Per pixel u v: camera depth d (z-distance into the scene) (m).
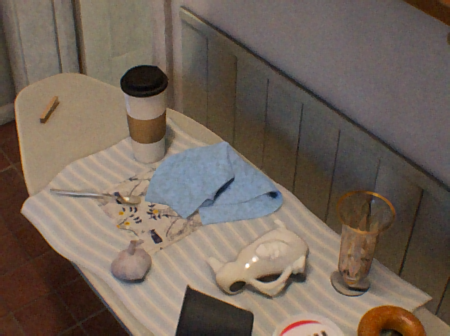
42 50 2.523
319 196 1.346
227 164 1.225
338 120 1.201
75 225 1.152
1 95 2.713
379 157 1.153
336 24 1.126
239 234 1.149
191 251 1.117
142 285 1.061
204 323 0.929
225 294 1.053
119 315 1.022
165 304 1.035
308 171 1.342
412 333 0.966
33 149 1.297
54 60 2.584
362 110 1.159
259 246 1.053
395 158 1.122
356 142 1.195
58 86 1.453
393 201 1.177
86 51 2.597
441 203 1.084
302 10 1.179
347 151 1.224
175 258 1.105
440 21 0.951
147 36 2.761
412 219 1.155
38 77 2.576
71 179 1.236
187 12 1.454
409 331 0.971
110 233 1.141
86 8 2.491
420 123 1.063
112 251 1.112
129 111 1.205
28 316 2.071
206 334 0.930
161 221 1.164
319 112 1.234
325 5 1.128
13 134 2.731
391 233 1.214
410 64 1.031
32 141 1.315
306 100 1.250
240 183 1.221
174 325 1.006
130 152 1.296
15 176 2.545
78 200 1.197
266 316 1.024
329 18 1.133
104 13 2.557
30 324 2.049
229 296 1.051
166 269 1.087
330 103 1.219
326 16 1.137
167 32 1.551
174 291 1.055
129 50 2.749
